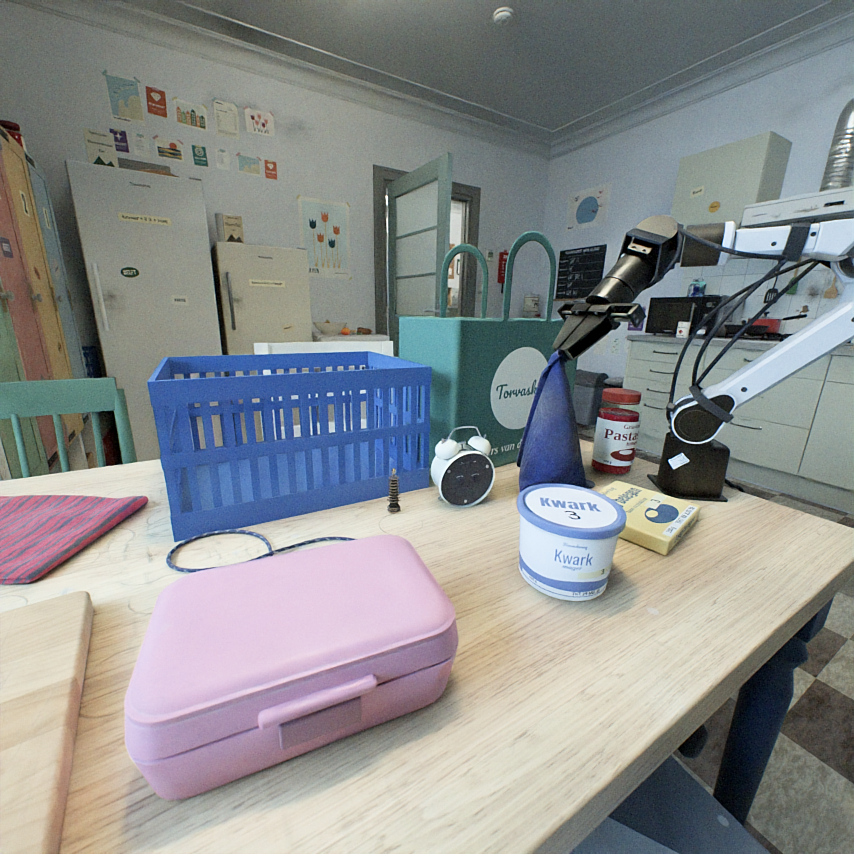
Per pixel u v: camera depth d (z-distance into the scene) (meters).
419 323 0.702
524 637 0.358
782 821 0.856
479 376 0.673
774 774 0.944
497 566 0.457
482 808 0.234
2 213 1.338
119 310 2.213
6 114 2.260
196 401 0.466
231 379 0.478
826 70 2.447
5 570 0.415
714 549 0.500
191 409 0.689
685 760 0.970
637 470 0.751
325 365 0.783
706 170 2.767
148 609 0.382
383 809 0.232
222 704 0.223
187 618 0.273
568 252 4.180
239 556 0.466
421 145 3.513
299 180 3.091
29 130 2.319
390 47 2.648
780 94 2.638
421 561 0.345
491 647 0.346
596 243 3.904
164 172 2.305
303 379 0.519
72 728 0.261
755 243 0.544
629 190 3.566
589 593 0.401
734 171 2.633
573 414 0.614
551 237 4.354
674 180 3.245
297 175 3.076
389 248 3.547
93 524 0.499
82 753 0.258
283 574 0.320
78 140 2.430
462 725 0.280
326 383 0.535
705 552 0.493
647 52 2.646
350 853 0.213
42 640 0.317
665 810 0.490
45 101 2.323
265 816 0.228
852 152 2.286
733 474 2.695
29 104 2.295
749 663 0.352
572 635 0.361
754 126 2.772
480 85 3.068
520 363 0.723
